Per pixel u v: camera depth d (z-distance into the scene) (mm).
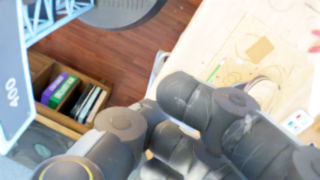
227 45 579
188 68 633
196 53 605
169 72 646
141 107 122
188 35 580
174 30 1324
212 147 91
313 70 584
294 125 686
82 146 91
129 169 97
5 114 209
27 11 641
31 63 1244
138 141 103
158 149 111
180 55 614
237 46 577
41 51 1489
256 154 71
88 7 913
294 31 535
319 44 542
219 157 101
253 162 71
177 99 93
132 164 100
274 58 582
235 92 93
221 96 88
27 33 539
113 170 88
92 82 1421
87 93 1349
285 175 63
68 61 1513
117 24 1034
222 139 83
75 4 972
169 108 96
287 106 664
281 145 68
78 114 1187
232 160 81
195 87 93
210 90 92
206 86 94
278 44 558
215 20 550
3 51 188
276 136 71
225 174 94
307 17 509
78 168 76
